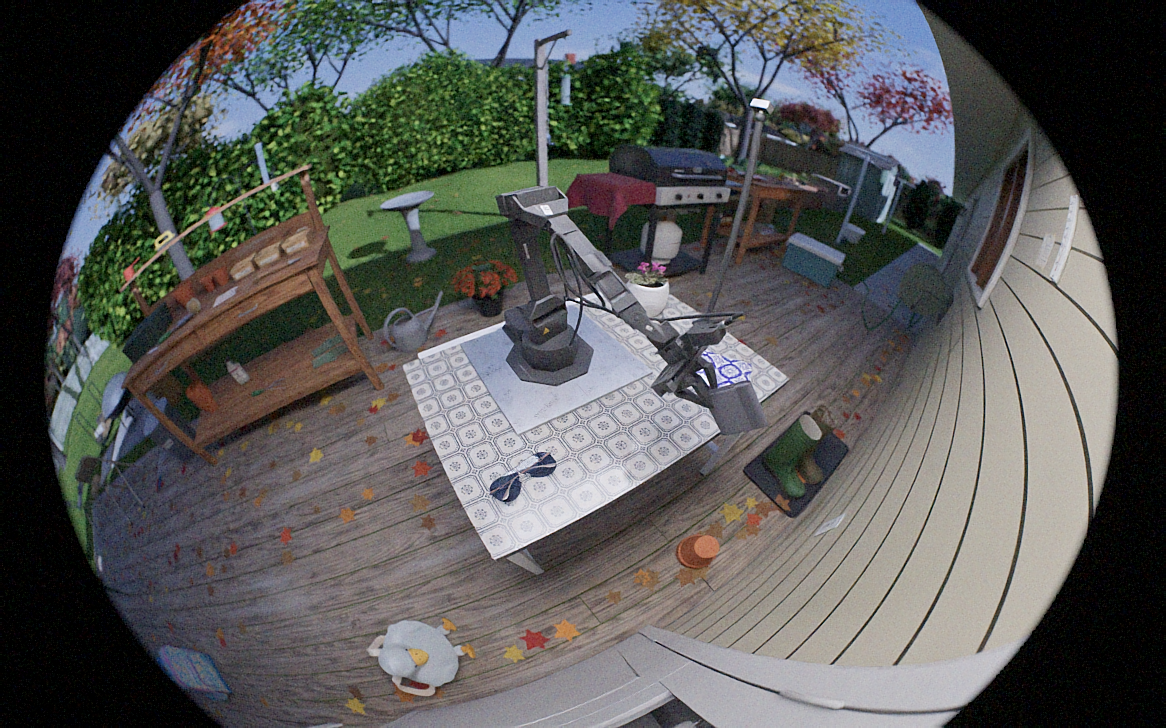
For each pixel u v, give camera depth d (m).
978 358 0.457
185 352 0.737
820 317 2.246
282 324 2.058
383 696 0.533
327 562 0.930
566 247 0.521
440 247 2.870
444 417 0.703
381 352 1.854
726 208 4.206
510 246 2.871
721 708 0.184
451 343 0.887
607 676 0.502
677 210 1.968
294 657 0.527
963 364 0.563
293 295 1.012
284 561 0.868
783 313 2.242
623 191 1.629
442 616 0.862
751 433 1.475
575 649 0.806
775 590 0.581
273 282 0.897
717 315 0.454
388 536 1.071
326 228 1.279
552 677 0.676
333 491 1.179
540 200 0.516
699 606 0.889
